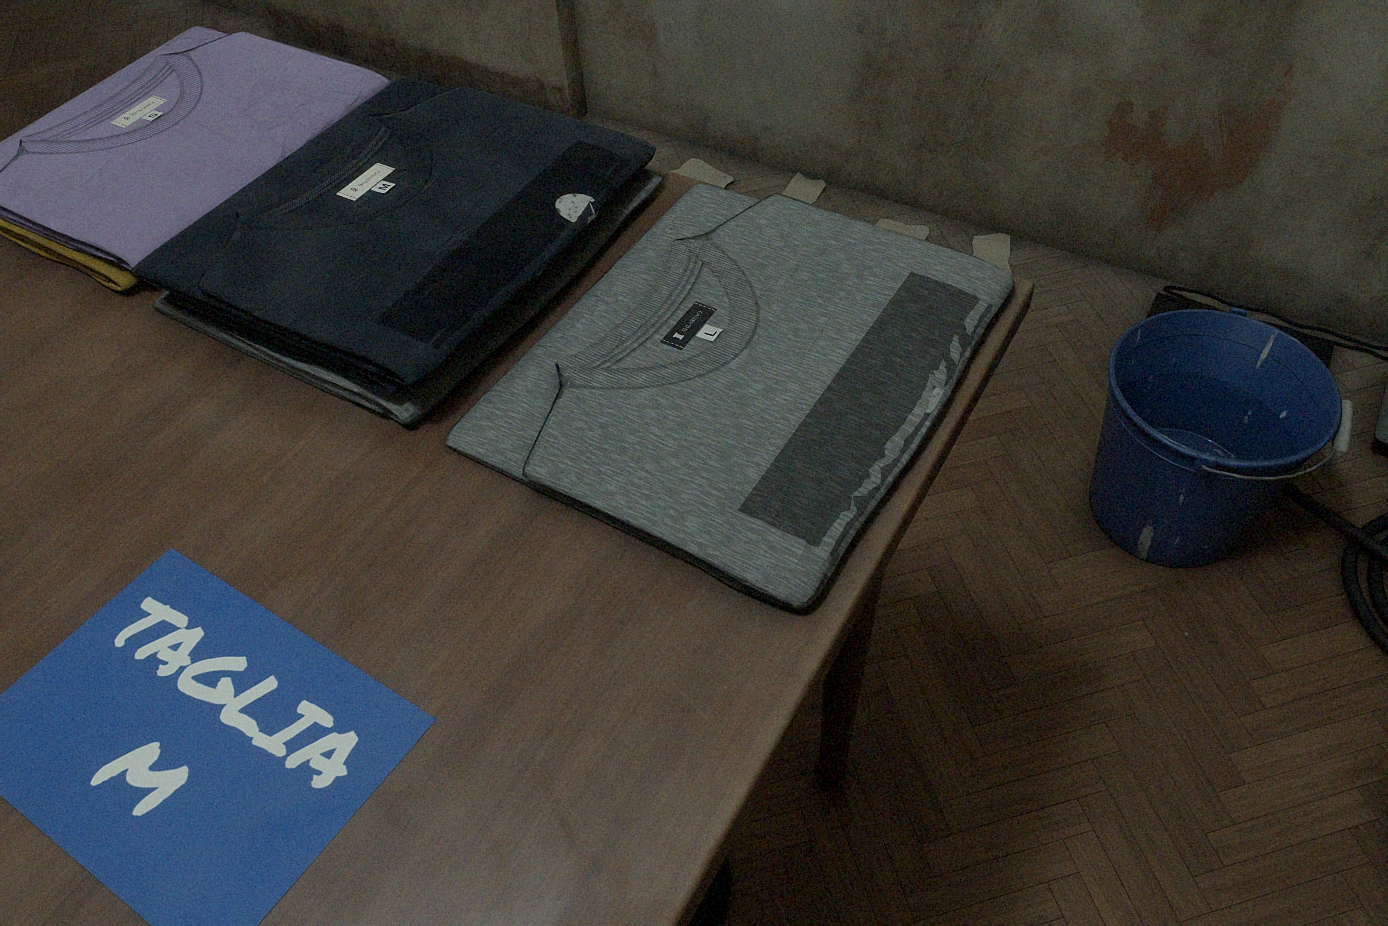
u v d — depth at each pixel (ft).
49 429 2.311
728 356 2.290
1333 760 4.276
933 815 4.200
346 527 2.105
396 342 2.211
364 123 2.810
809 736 4.435
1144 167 5.750
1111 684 4.530
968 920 3.942
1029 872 4.044
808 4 6.088
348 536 2.091
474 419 2.244
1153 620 4.720
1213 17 5.069
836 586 1.969
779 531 1.987
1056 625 4.724
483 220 2.485
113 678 1.905
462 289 2.324
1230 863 4.035
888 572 4.941
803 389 2.218
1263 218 5.614
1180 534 4.663
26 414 2.344
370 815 1.725
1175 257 6.021
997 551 4.991
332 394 2.344
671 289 2.440
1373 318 5.686
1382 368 5.636
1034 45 5.594
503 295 2.331
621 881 1.641
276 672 1.900
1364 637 4.623
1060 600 4.806
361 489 2.166
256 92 2.960
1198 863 4.040
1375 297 5.603
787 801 4.261
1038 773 4.292
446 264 2.377
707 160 7.099
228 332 2.449
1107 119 5.670
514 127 2.747
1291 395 4.671
